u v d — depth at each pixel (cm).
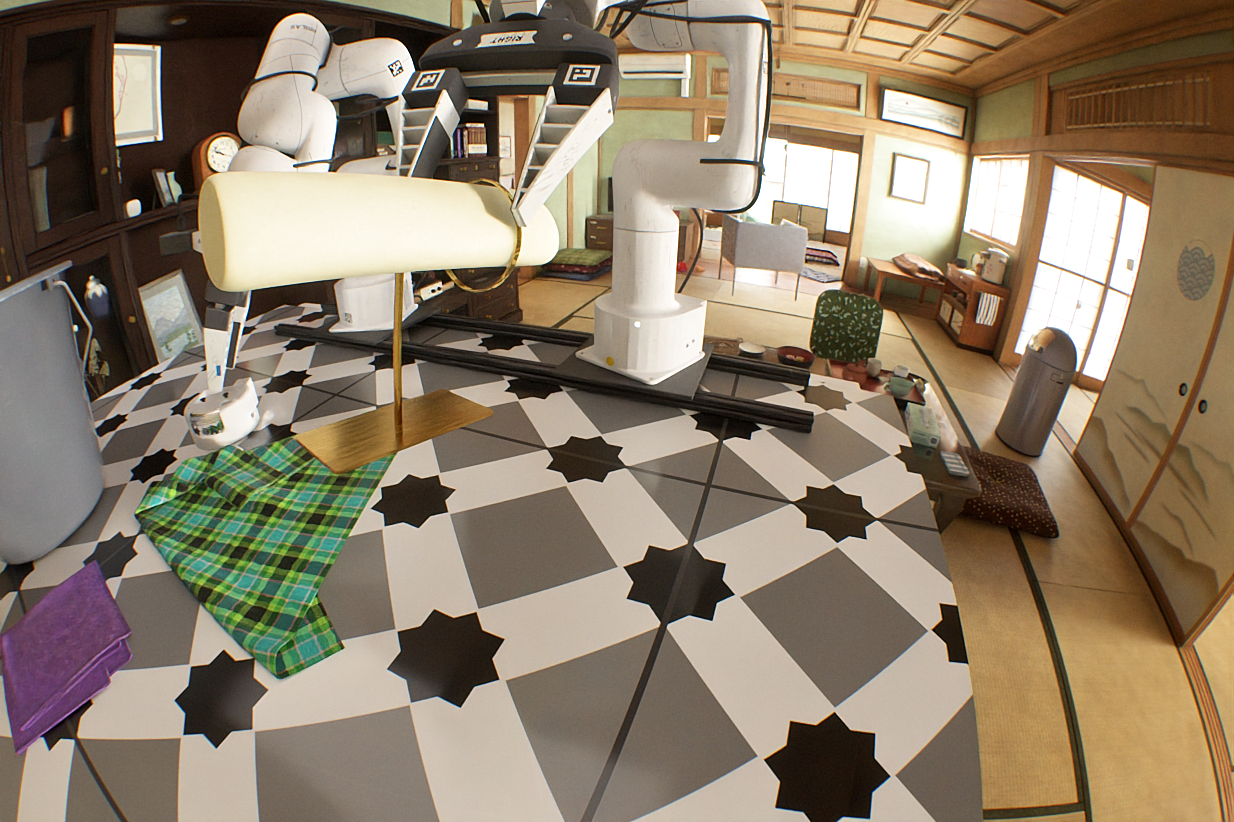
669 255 54.7
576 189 527.1
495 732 23.5
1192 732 43.6
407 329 81.6
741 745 22.6
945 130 383.3
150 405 56.3
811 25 314.3
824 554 36.0
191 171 146.0
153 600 27.0
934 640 27.1
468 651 28.5
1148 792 39.7
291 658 25.8
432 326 82.2
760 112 42.5
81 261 89.3
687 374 59.7
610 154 556.7
